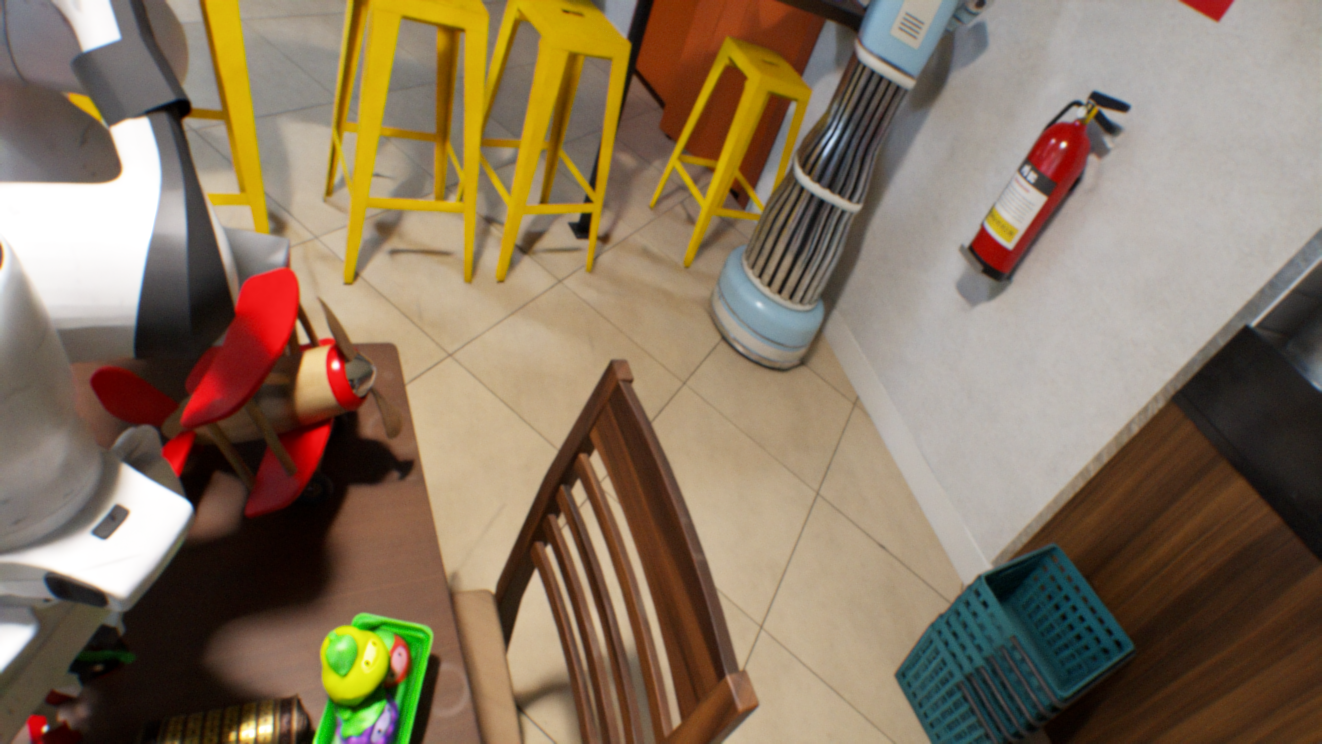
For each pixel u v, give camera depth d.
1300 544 1.499
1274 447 1.539
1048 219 2.088
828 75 3.023
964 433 2.346
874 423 2.730
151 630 0.586
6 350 0.311
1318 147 1.509
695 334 2.612
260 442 0.742
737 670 0.634
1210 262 1.690
